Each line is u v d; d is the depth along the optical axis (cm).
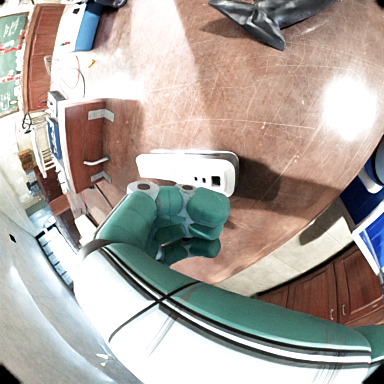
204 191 8.0
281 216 25.3
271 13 8.9
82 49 24.7
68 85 40.3
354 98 10.9
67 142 30.4
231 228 32.5
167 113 27.4
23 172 325.8
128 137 35.5
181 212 8.2
